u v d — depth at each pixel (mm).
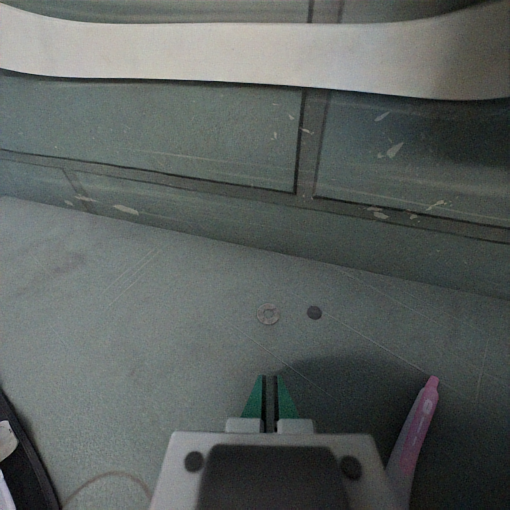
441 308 197
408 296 205
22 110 208
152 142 194
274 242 233
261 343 192
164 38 135
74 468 156
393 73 117
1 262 254
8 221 289
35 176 271
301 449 76
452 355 177
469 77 111
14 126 225
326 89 135
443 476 144
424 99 124
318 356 184
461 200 154
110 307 218
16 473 157
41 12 151
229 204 216
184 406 172
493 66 108
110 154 215
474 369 171
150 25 133
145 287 226
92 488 150
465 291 206
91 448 160
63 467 157
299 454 73
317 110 144
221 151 181
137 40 139
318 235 211
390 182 161
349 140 150
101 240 261
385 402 164
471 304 196
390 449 150
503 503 142
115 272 238
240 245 246
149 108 174
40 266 248
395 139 142
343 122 144
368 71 119
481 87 112
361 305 203
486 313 192
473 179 143
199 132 176
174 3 126
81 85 175
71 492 151
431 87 116
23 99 200
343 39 113
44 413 174
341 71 123
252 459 72
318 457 72
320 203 188
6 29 160
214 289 220
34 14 151
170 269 235
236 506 61
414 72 114
